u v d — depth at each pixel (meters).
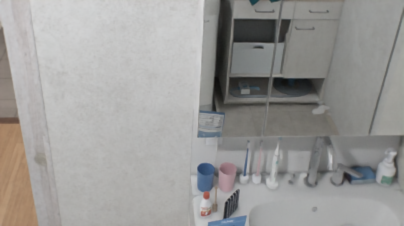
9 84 3.960
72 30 1.652
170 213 2.146
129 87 1.789
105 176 2.002
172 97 1.828
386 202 1.949
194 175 2.016
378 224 1.978
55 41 1.668
